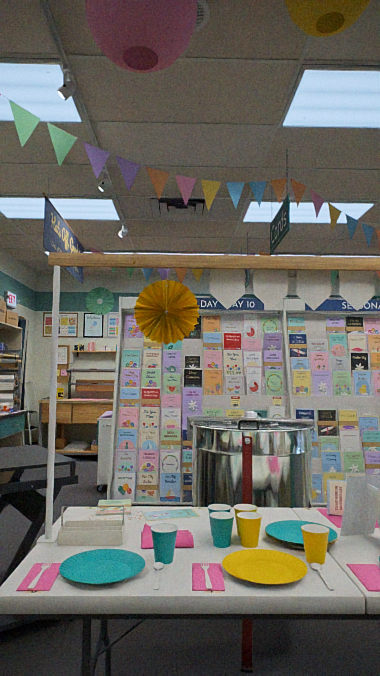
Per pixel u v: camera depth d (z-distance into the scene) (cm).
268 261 156.1
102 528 149.5
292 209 443.7
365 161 348.4
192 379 322.8
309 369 327.0
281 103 275.8
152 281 748.6
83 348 727.6
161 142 322.6
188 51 232.4
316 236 534.3
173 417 311.6
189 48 230.3
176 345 334.7
